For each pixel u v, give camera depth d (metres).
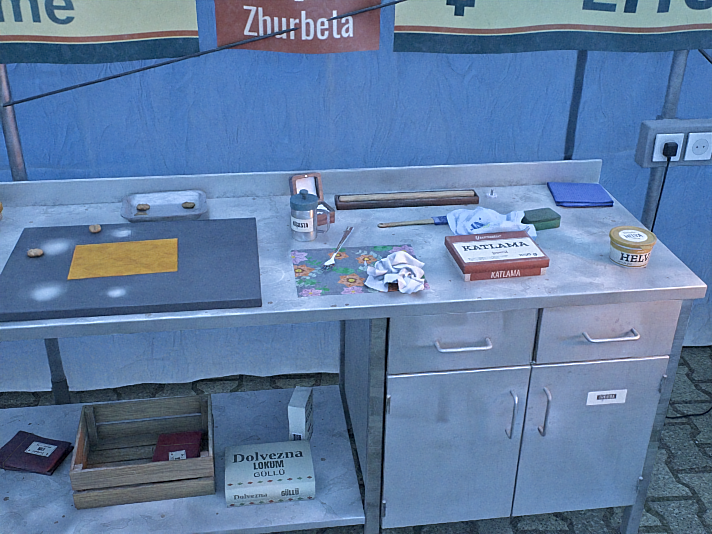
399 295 1.809
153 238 1.993
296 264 1.930
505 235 1.985
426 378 1.897
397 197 2.238
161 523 2.088
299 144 2.524
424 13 2.296
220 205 2.234
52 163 2.458
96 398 2.844
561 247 2.031
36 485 2.203
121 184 2.219
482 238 1.969
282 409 2.507
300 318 1.760
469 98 2.553
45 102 2.368
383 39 2.425
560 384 1.960
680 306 1.899
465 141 2.620
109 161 2.461
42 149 2.435
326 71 2.434
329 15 2.263
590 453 2.080
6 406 2.804
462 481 2.066
